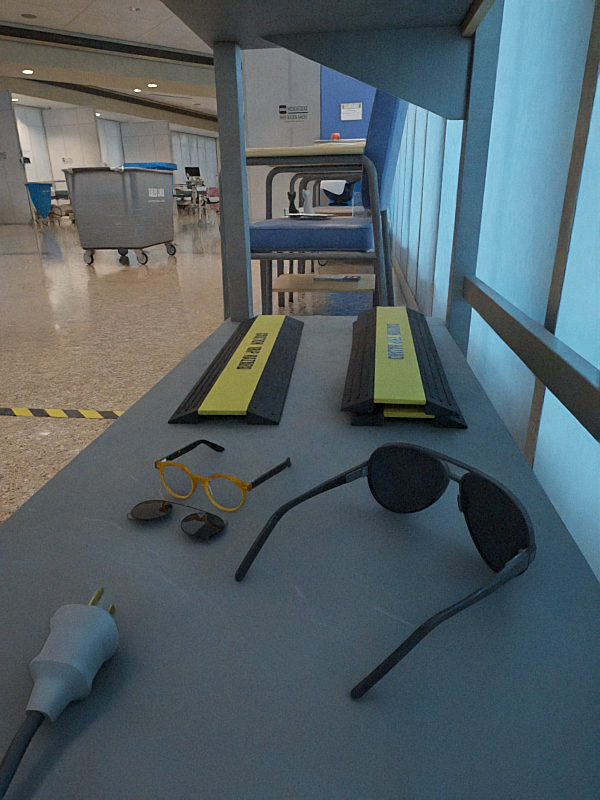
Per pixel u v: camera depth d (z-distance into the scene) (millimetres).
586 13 584
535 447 708
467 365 788
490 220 1008
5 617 328
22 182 11782
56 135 13960
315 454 527
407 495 420
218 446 530
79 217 4367
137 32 9502
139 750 248
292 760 242
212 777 236
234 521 421
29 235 8390
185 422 602
